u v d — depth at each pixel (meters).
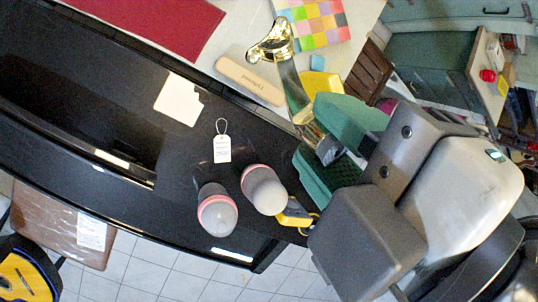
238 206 0.614
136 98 0.468
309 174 0.146
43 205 0.831
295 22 0.485
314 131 0.143
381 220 0.078
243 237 0.812
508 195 0.052
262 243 0.842
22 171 0.536
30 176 0.550
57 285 0.899
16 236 0.823
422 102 1.916
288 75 0.177
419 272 0.076
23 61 0.353
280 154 0.604
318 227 0.095
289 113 0.162
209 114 0.526
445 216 0.069
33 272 0.806
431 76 1.277
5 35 0.313
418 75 1.379
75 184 0.601
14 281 0.775
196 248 0.791
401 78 1.587
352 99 0.149
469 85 1.056
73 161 0.573
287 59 0.185
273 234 0.672
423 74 1.324
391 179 0.089
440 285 0.063
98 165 0.467
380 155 0.094
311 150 0.160
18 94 0.369
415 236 0.075
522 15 0.613
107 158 0.333
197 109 0.515
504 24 0.760
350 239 0.080
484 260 0.057
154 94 0.478
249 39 0.487
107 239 0.972
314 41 0.510
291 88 0.171
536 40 0.881
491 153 0.069
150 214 0.698
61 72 0.396
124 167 0.348
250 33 0.484
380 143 0.093
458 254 0.064
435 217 0.072
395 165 0.088
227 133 0.550
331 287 2.283
